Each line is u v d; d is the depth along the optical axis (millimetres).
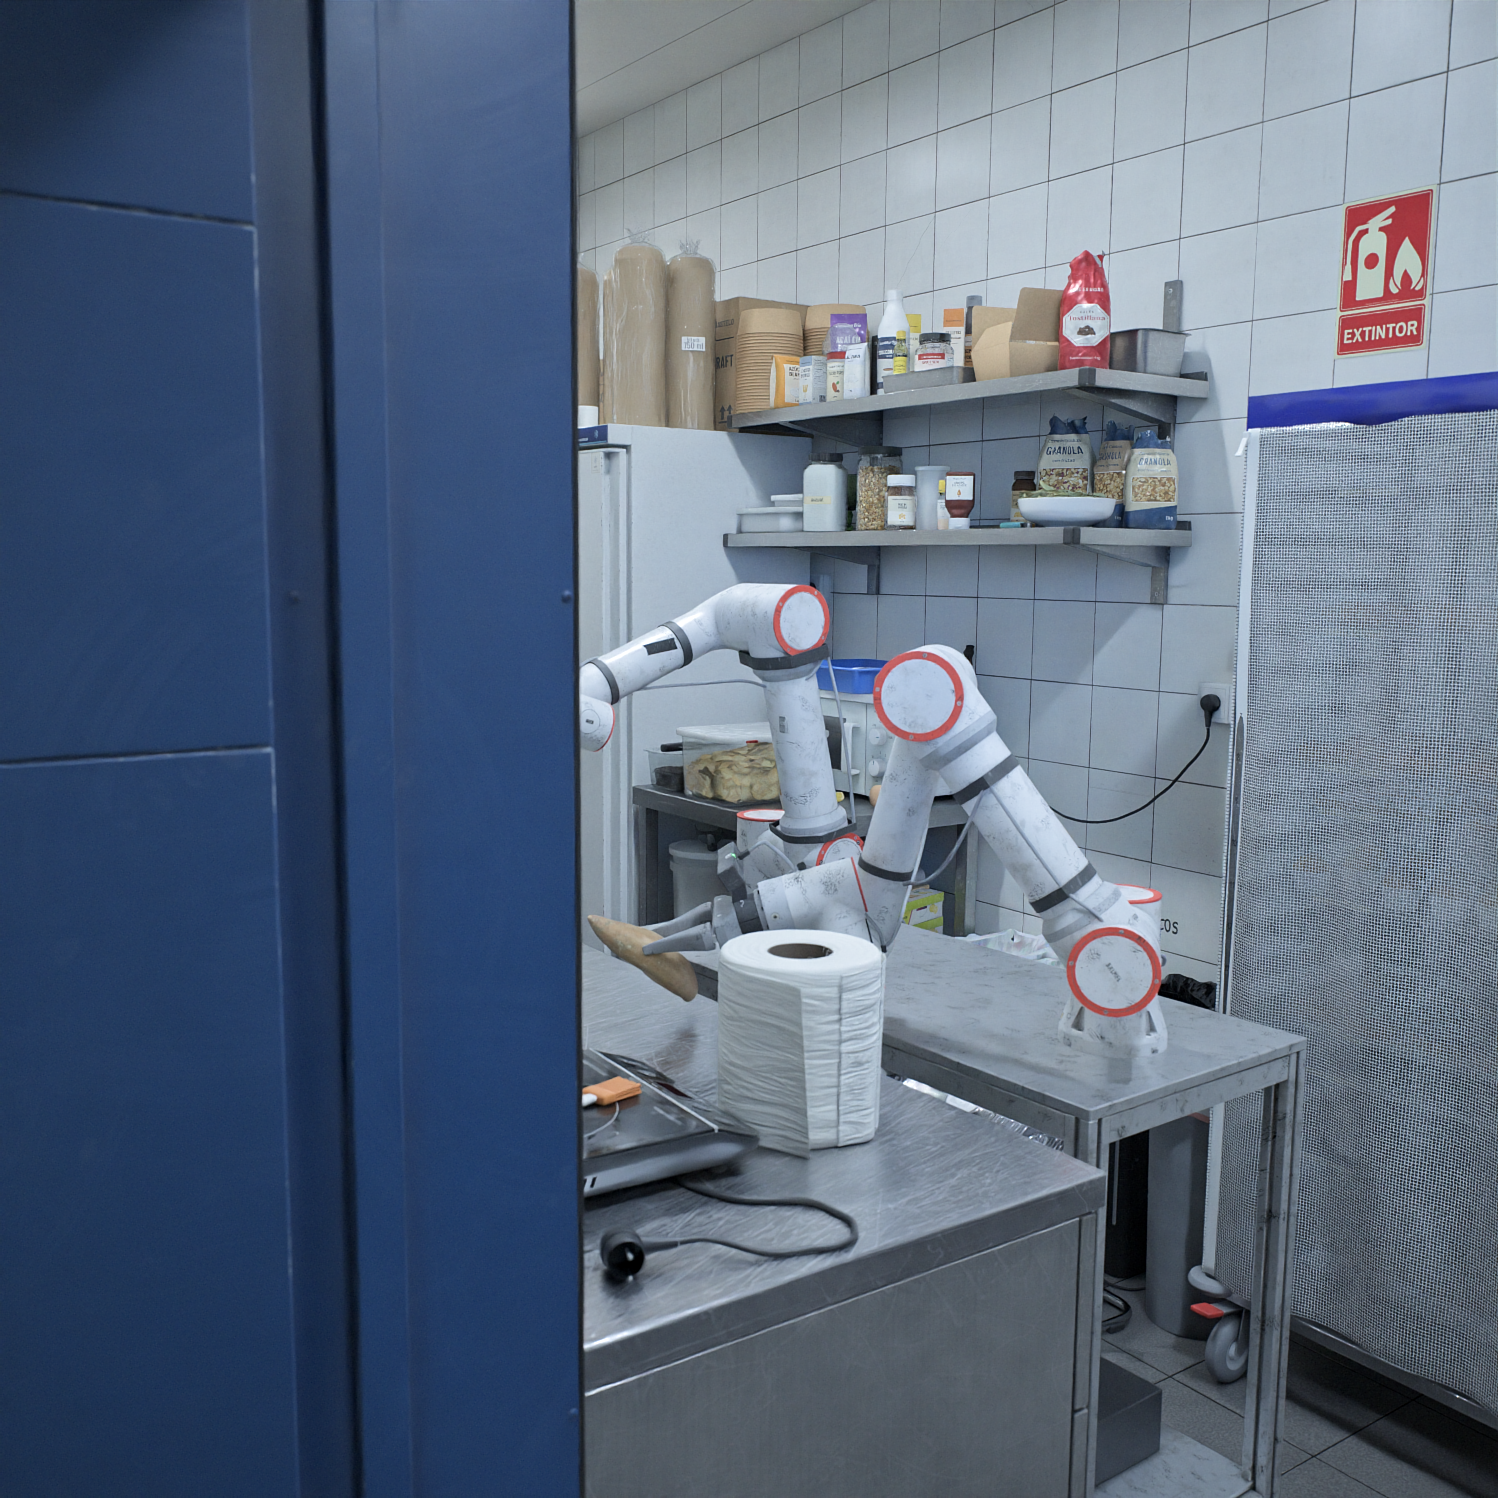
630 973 2276
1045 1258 1504
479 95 962
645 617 3967
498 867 1034
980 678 3862
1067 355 3112
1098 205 3436
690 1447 1264
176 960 868
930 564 3987
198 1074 883
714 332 4061
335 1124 985
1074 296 3093
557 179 1001
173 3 808
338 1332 1004
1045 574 3651
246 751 876
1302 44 2985
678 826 4106
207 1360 906
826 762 2476
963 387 3274
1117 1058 1995
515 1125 1065
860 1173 1536
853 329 3834
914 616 4054
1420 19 2783
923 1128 1660
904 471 4046
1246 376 3145
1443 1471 2453
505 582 1012
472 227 970
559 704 1047
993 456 3767
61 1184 847
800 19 4158
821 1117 1591
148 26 802
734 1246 1344
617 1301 1265
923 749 1900
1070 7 3463
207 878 872
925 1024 2135
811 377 3735
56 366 797
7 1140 828
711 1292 1282
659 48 4403
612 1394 1210
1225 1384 2709
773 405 3873
